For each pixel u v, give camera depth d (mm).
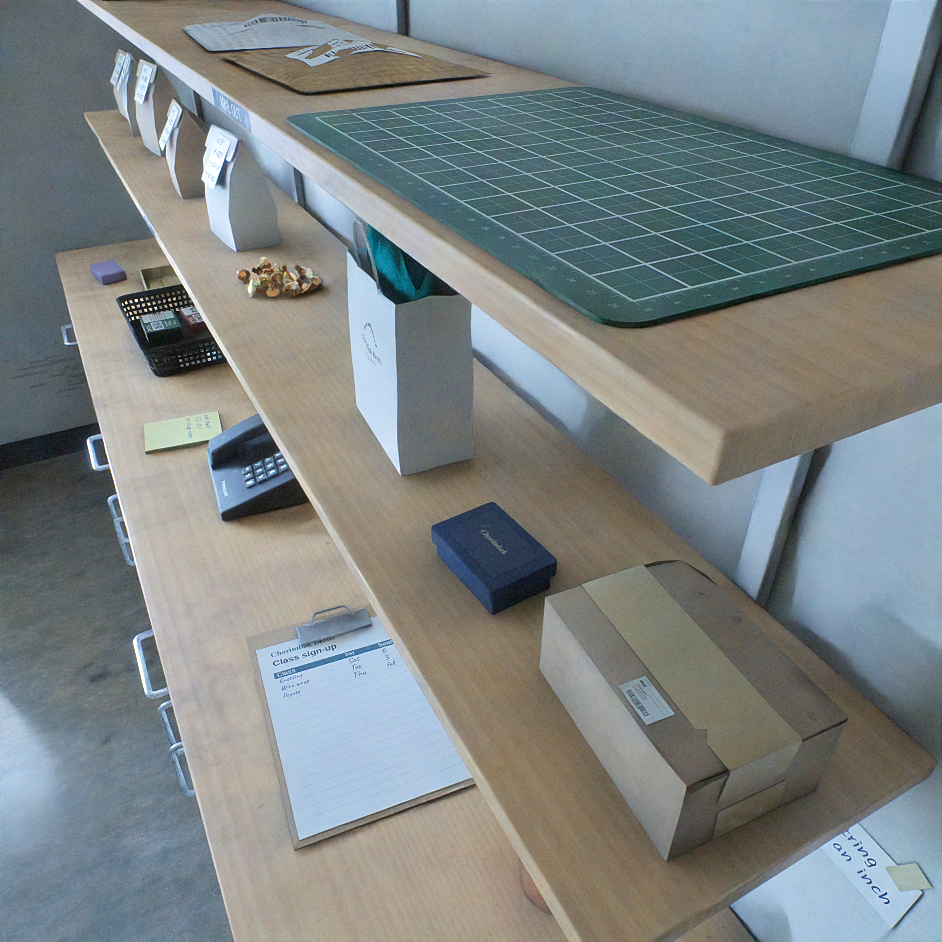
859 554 516
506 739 495
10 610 2339
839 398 216
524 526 667
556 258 295
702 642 469
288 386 866
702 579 515
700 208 345
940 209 344
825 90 447
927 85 393
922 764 480
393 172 393
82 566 2497
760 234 317
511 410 824
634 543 649
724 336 245
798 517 556
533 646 558
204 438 1456
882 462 481
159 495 1326
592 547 645
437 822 848
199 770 900
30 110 2406
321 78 598
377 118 498
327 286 1099
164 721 1301
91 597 2384
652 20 550
